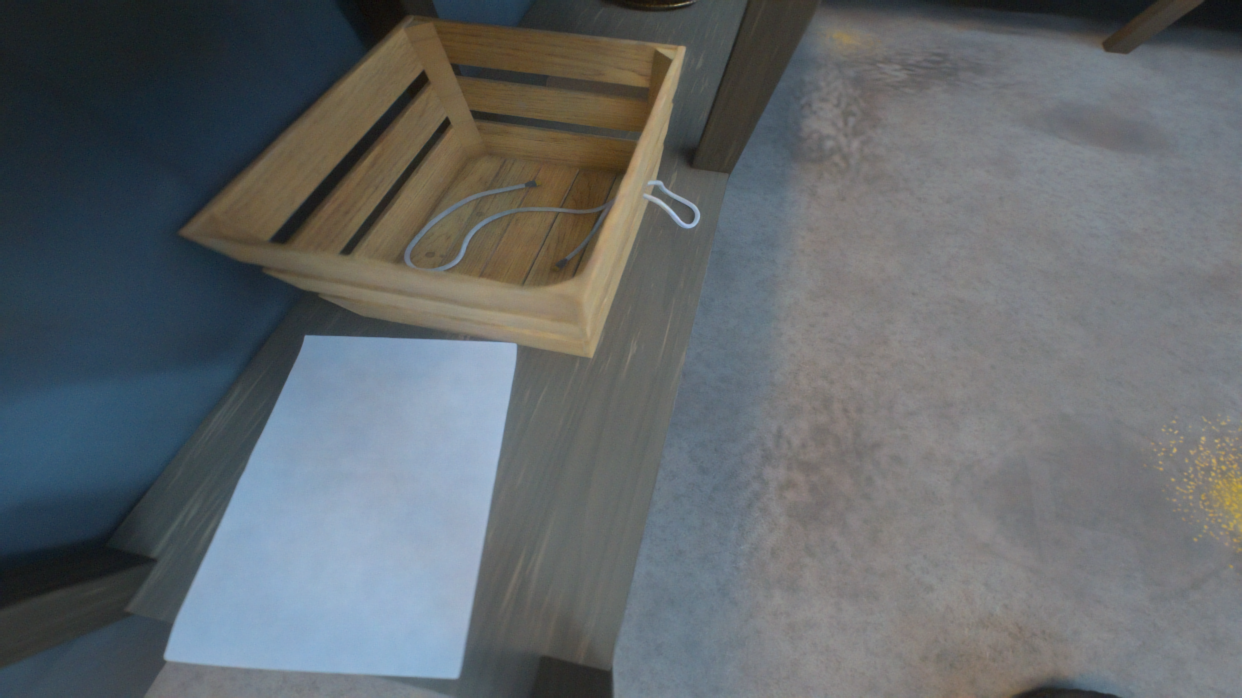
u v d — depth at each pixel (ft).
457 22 1.178
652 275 1.517
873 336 2.173
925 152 2.871
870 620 1.582
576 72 1.265
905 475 1.838
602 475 1.180
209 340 1.291
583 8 2.441
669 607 1.597
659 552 1.687
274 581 1.049
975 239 2.497
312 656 0.978
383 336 1.388
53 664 1.147
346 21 1.408
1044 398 2.016
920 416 1.968
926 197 2.663
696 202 1.695
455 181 1.699
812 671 1.507
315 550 1.083
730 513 1.759
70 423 1.017
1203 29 3.686
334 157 1.079
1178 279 2.365
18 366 0.899
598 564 1.074
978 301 2.283
